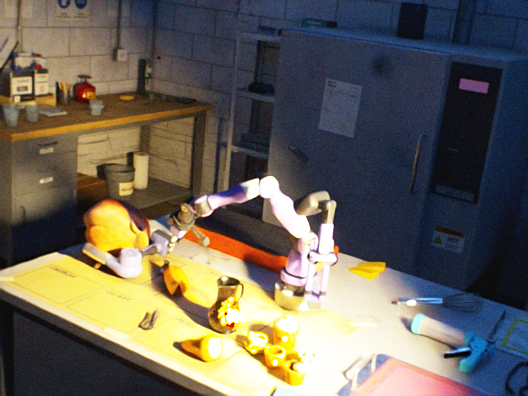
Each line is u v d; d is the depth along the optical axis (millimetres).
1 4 4424
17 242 4169
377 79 3671
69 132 4310
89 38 5102
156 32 5644
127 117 4684
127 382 3330
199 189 5623
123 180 5159
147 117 4851
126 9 5341
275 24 5057
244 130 5375
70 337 2070
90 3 5032
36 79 4600
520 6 4166
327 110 3858
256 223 2770
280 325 1954
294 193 4073
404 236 3760
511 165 3959
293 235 2217
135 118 4751
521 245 4431
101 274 2319
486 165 3520
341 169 3882
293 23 4980
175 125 5723
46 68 4665
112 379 3340
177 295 2226
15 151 4001
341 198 3917
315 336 2070
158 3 5577
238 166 5469
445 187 3649
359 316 2228
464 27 4098
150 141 5898
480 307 2389
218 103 5455
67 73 5006
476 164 3541
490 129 3471
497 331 2220
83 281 2255
